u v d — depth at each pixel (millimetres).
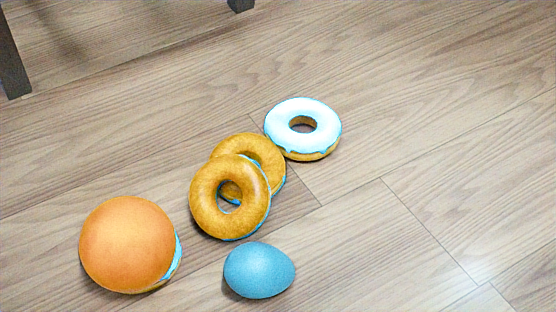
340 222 777
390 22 1021
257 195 732
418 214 787
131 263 644
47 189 801
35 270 729
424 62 962
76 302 704
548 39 1001
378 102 907
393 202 797
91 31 995
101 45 975
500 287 725
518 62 966
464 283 727
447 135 870
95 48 970
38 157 834
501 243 762
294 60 960
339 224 775
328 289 720
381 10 1040
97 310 699
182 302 707
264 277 670
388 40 993
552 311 707
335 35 999
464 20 1027
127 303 705
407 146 856
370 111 896
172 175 818
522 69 956
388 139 863
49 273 727
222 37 991
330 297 713
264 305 706
